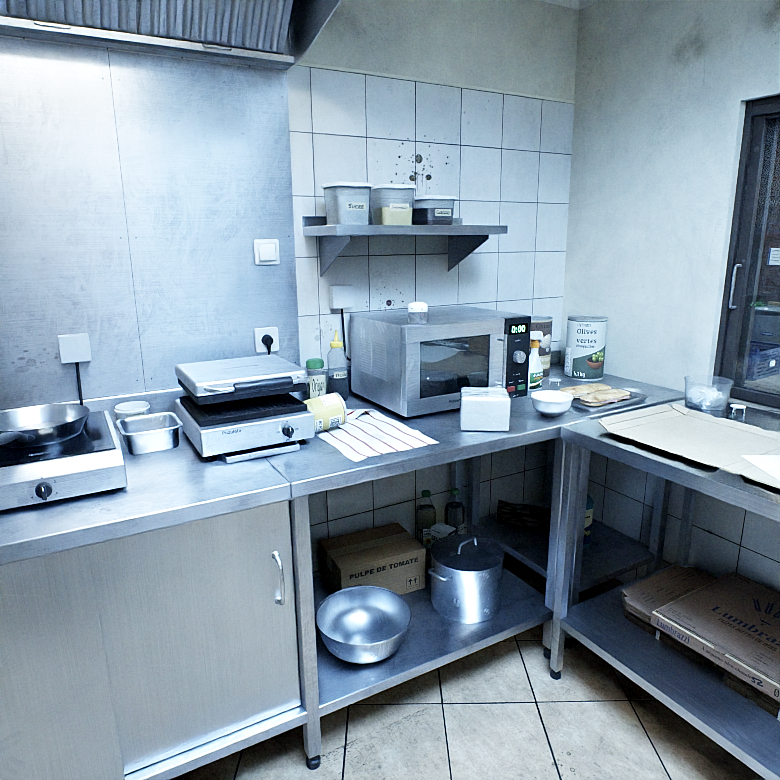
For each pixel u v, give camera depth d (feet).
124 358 5.891
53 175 5.273
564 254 8.498
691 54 6.506
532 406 6.560
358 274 6.965
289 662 5.162
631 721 5.943
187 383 5.088
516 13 7.283
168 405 6.149
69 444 4.487
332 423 5.649
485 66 7.226
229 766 5.485
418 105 6.886
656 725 5.887
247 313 6.409
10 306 5.322
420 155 7.033
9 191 5.138
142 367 5.993
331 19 6.198
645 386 7.386
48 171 5.248
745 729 4.852
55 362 5.596
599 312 8.112
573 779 5.308
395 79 6.679
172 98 5.612
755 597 5.952
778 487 4.281
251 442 5.086
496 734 5.814
